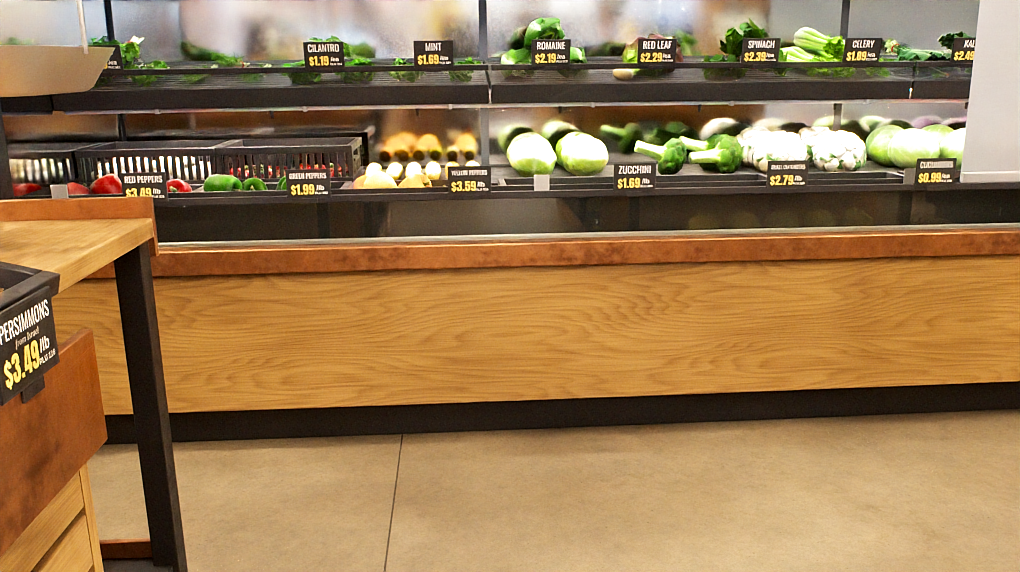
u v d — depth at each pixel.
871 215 2.403
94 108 2.438
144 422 1.333
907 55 2.697
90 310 2.249
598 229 2.357
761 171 2.817
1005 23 2.281
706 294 2.360
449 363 2.356
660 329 2.375
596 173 2.757
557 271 2.314
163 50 2.884
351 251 2.235
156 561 1.393
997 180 2.378
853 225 2.406
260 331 2.296
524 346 2.359
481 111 3.010
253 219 2.283
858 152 2.743
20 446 0.749
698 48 3.009
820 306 2.392
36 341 0.775
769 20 3.002
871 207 2.397
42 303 0.788
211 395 2.330
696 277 2.346
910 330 2.430
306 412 2.446
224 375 2.319
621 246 2.283
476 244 2.255
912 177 2.380
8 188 2.175
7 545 0.722
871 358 2.443
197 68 2.420
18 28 2.242
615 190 2.269
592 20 2.960
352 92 2.475
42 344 0.786
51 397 0.810
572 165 2.711
